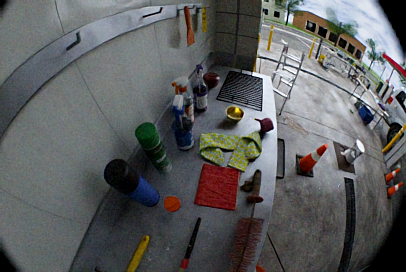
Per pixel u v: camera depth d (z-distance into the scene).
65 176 0.220
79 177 0.263
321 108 1.977
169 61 0.545
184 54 0.652
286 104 2.064
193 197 0.467
